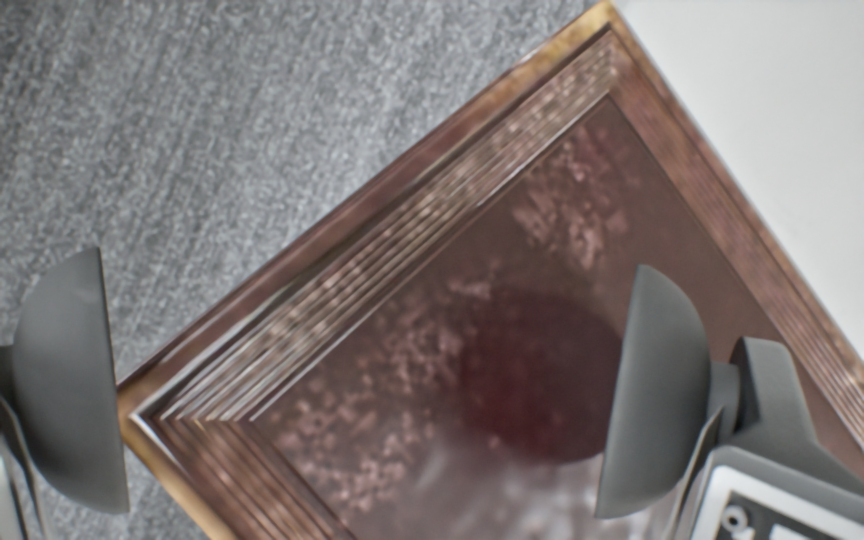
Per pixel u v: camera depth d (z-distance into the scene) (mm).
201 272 1001
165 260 996
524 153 129
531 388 124
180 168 985
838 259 296
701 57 284
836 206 294
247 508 104
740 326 143
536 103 131
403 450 114
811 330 150
